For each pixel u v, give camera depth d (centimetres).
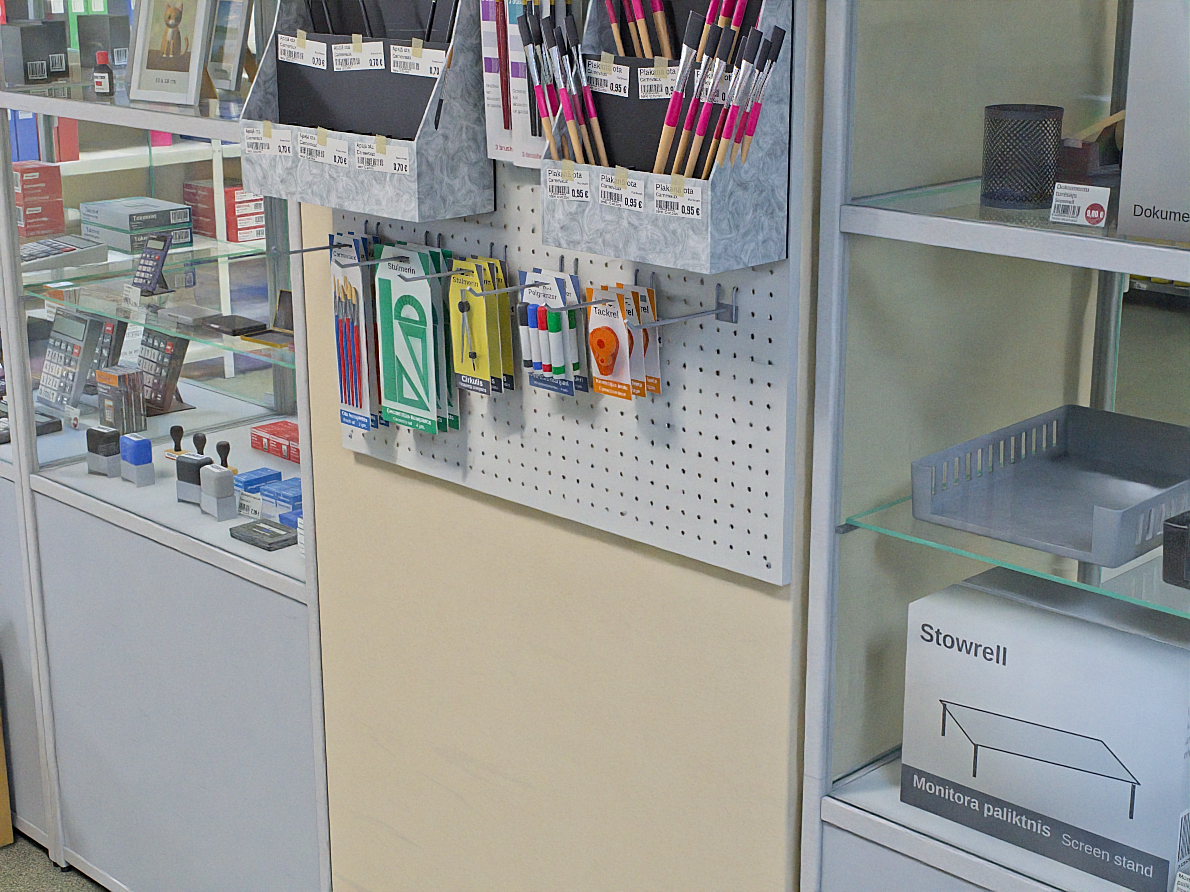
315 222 262.7
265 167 243.8
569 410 230.2
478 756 260.3
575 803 247.3
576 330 224.4
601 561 234.3
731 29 186.3
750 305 206.0
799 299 203.5
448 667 261.1
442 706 263.9
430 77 226.4
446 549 256.2
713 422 213.4
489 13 221.1
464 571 254.3
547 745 249.0
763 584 215.5
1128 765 193.2
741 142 191.9
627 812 240.2
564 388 225.2
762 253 197.6
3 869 363.3
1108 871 197.5
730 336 209.0
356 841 286.3
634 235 198.9
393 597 267.1
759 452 209.3
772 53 187.0
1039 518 207.1
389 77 231.8
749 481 211.3
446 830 269.1
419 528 259.6
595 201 202.0
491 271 229.7
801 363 205.6
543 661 246.2
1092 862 198.7
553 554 240.6
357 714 279.3
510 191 230.0
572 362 224.6
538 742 250.3
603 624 236.4
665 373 217.3
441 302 238.2
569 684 243.4
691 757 229.7
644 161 204.0
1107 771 195.1
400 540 263.2
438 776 267.9
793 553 211.4
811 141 199.5
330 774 287.8
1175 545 186.1
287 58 245.7
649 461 222.0
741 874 227.5
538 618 245.2
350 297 248.3
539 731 249.7
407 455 255.1
